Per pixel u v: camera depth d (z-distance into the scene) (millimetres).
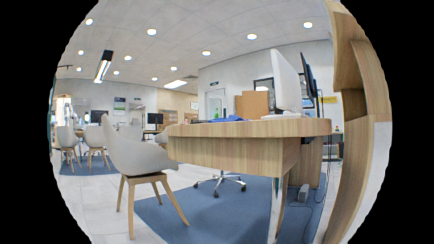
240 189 1802
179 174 2500
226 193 1692
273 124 374
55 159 1655
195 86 7659
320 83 2972
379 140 182
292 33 2870
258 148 431
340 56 332
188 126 569
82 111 7650
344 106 674
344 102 673
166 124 7729
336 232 299
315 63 3005
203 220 1092
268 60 3804
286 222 943
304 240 645
